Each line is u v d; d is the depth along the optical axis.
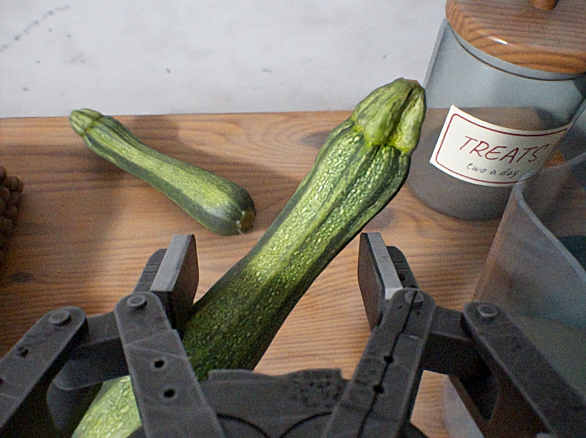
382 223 0.344
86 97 0.419
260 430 0.089
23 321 0.284
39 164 0.366
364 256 0.158
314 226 0.153
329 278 0.312
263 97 0.436
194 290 0.163
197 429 0.080
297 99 0.441
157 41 0.381
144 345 0.102
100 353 0.119
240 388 0.099
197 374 0.142
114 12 0.359
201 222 0.313
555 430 0.089
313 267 0.156
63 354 0.108
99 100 0.423
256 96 0.435
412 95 0.147
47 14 0.356
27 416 0.096
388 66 0.420
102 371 0.121
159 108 0.436
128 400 0.139
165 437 0.078
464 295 0.309
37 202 0.342
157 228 0.332
